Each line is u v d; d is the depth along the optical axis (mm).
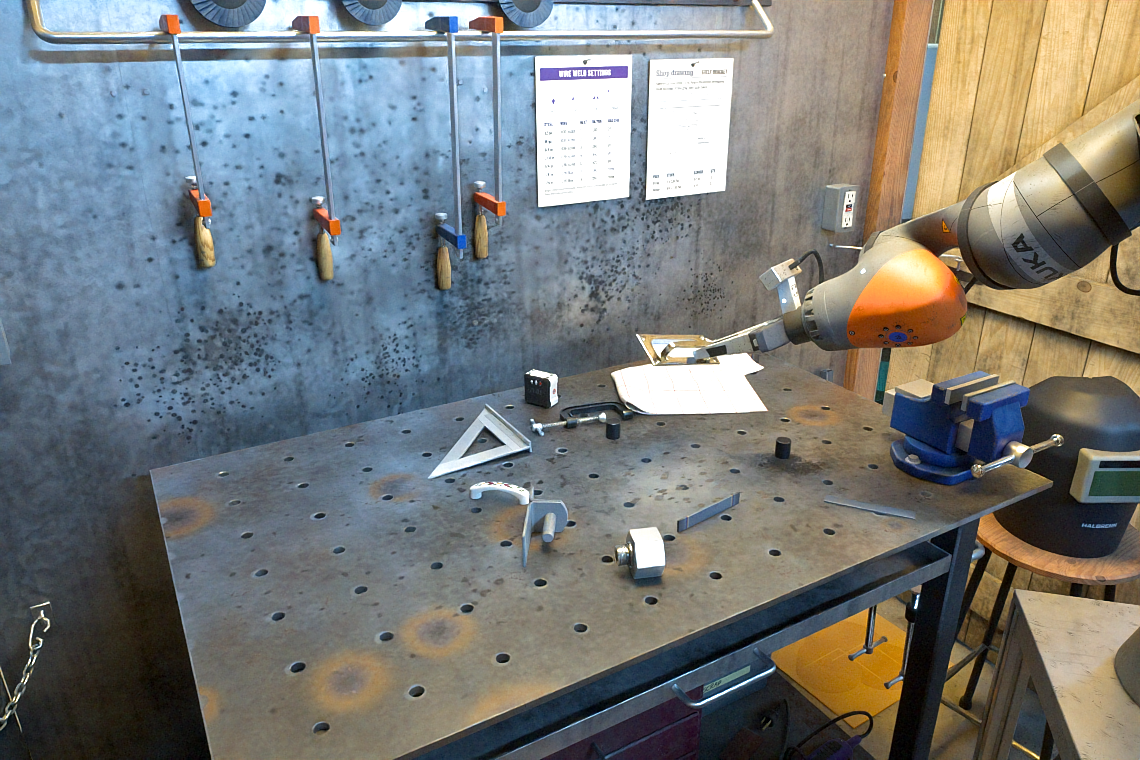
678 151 1770
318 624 986
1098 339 1756
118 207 1287
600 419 1486
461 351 1675
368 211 1484
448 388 1688
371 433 1458
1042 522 1536
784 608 1253
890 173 2074
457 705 866
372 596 1035
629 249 1799
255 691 885
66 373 1328
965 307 1074
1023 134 1837
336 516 1207
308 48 1346
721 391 1617
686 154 1783
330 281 1492
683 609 1009
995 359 2004
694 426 1479
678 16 1668
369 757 804
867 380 2306
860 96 1988
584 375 1702
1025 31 1791
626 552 1056
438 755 1000
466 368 1694
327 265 1450
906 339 1102
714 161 1827
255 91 1328
